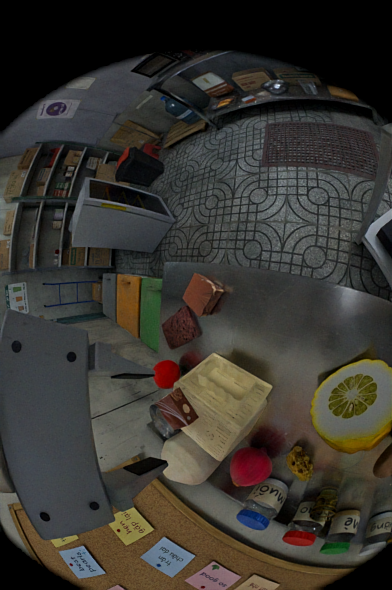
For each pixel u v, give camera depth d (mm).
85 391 80
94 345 96
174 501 247
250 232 956
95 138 977
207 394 229
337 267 671
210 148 933
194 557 118
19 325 54
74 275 2216
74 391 74
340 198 531
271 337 223
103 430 409
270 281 209
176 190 1287
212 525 196
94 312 2708
